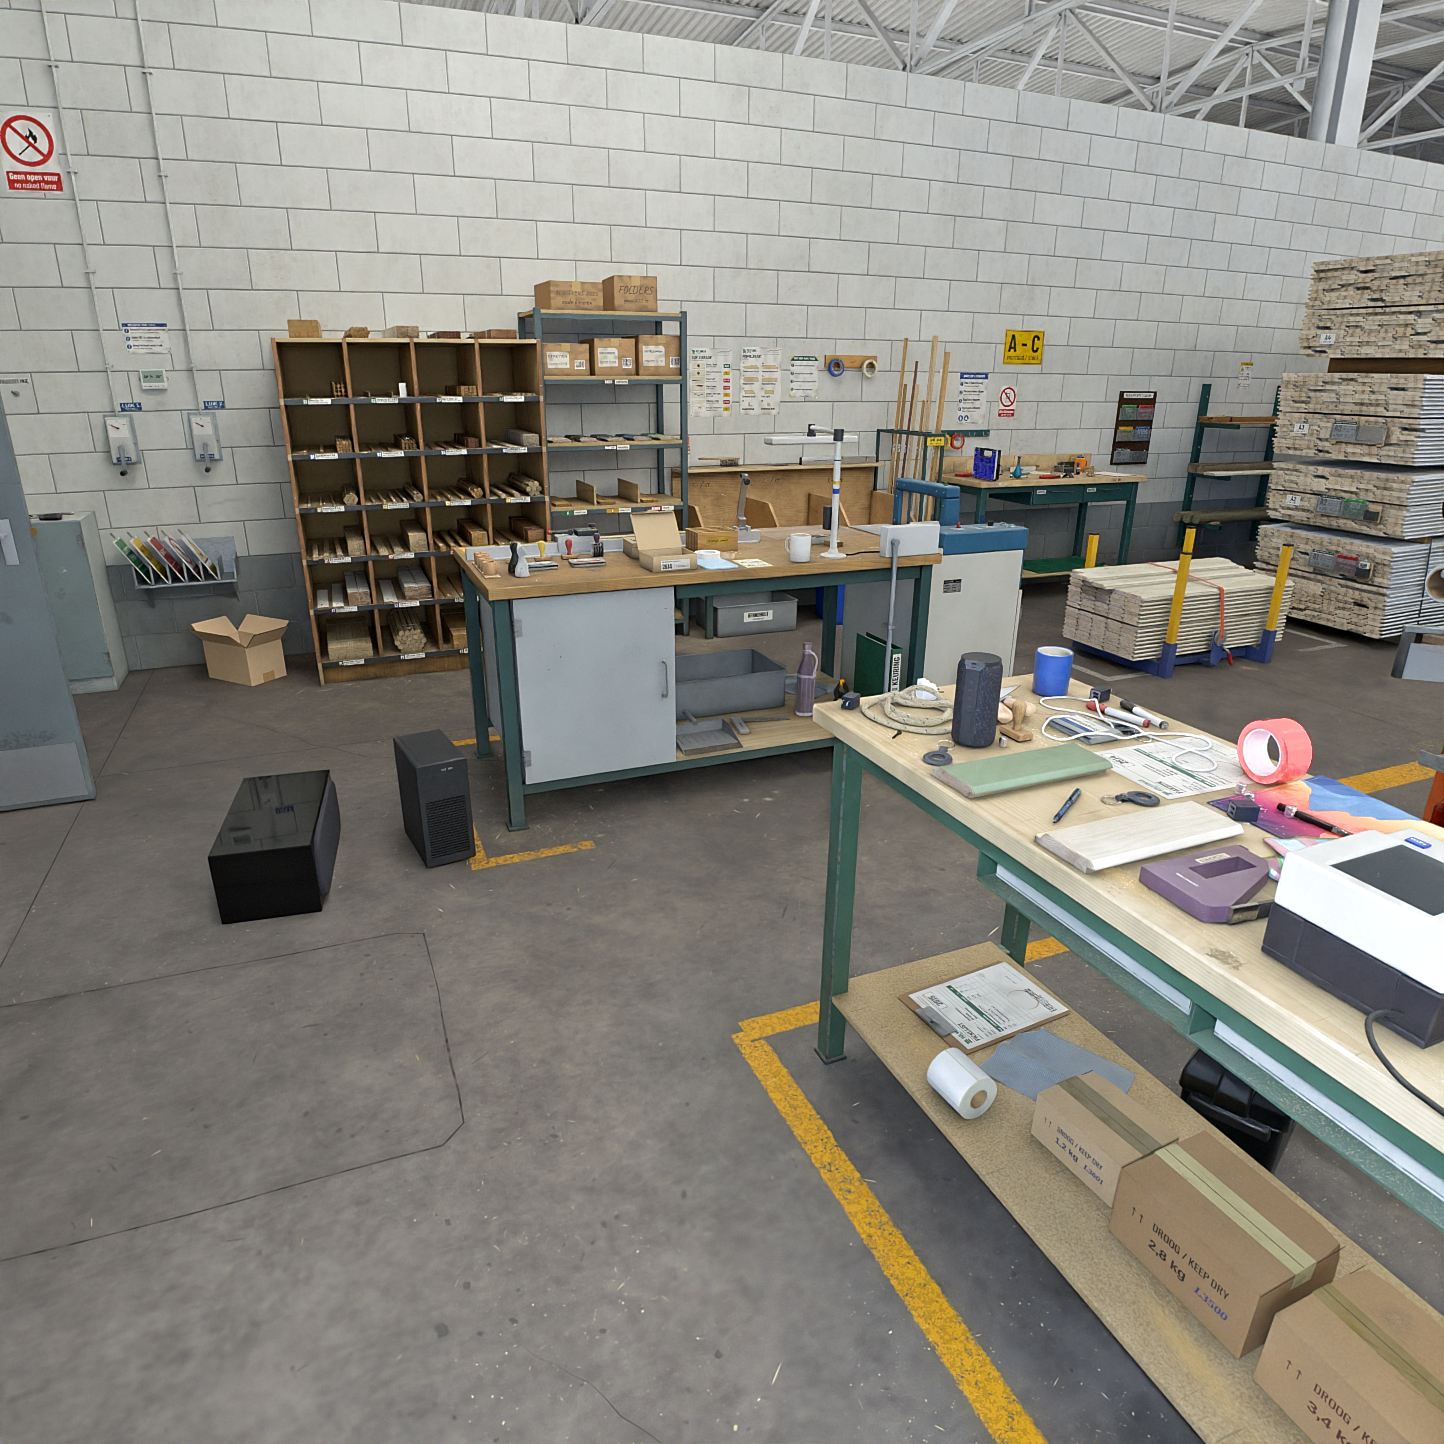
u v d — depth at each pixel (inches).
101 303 180.35
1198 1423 49.37
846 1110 82.17
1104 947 55.10
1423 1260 67.08
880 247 238.15
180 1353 60.53
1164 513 305.43
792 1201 72.93
